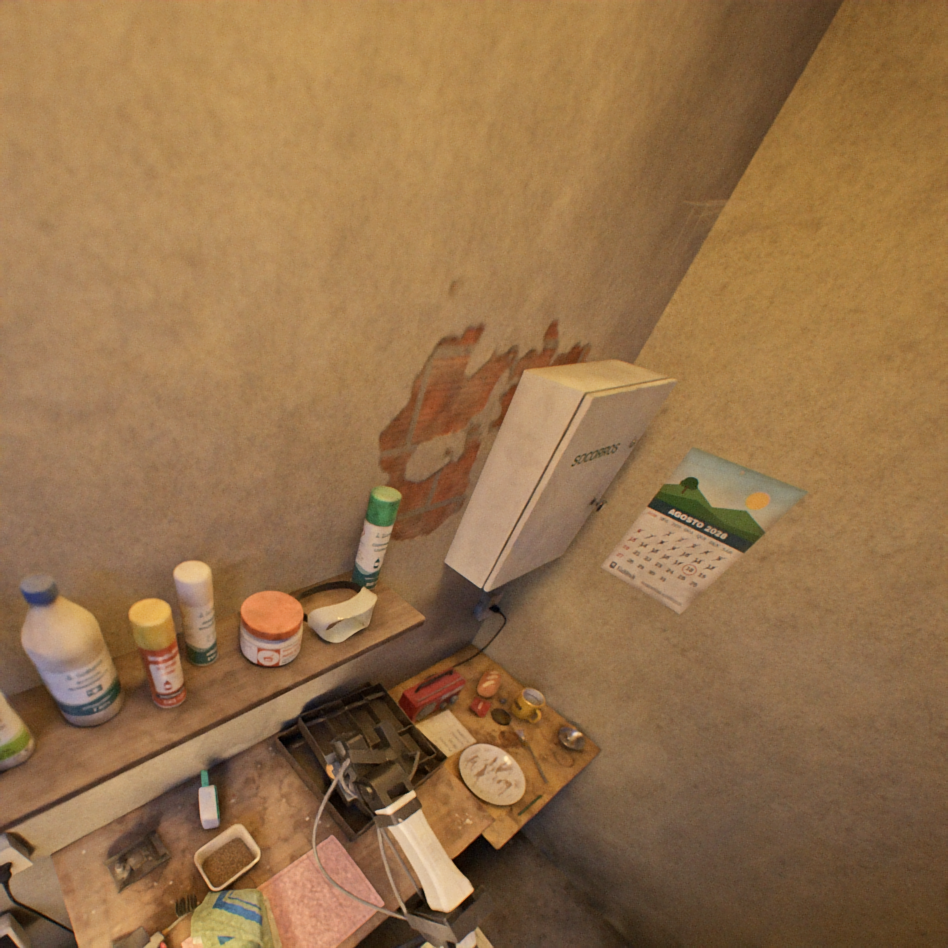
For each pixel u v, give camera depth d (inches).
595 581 51.77
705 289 35.80
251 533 27.38
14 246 13.63
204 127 14.32
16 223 13.34
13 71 11.56
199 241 16.21
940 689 33.80
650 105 23.62
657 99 23.63
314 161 16.63
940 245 27.14
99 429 18.45
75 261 14.64
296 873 39.55
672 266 34.60
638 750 55.39
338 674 49.17
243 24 13.34
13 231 13.41
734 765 47.27
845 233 29.64
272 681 27.48
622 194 26.64
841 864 42.97
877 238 28.76
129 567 23.83
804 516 36.14
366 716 49.67
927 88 25.66
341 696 54.04
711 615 43.84
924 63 25.46
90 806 37.44
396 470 31.50
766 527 38.10
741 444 37.52
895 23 25.70
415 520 37.34
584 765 56.61
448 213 21.06
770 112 29.44
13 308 14.53
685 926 59.48
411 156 18.47
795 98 29.24
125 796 39.73
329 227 18.44
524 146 21.05
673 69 22.98
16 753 21.35
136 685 26.17
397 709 49.22
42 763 22.26
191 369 18.99
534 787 53.58
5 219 13.16
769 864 48.17
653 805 56.57
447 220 21.26
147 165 14.14
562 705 61.97
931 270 27.68
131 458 20.02
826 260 30.65
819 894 45.43
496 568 40.88
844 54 27.30
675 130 25.75
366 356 23.70
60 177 13.24
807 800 43.23
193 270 16.69
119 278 15.59
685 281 36.54
